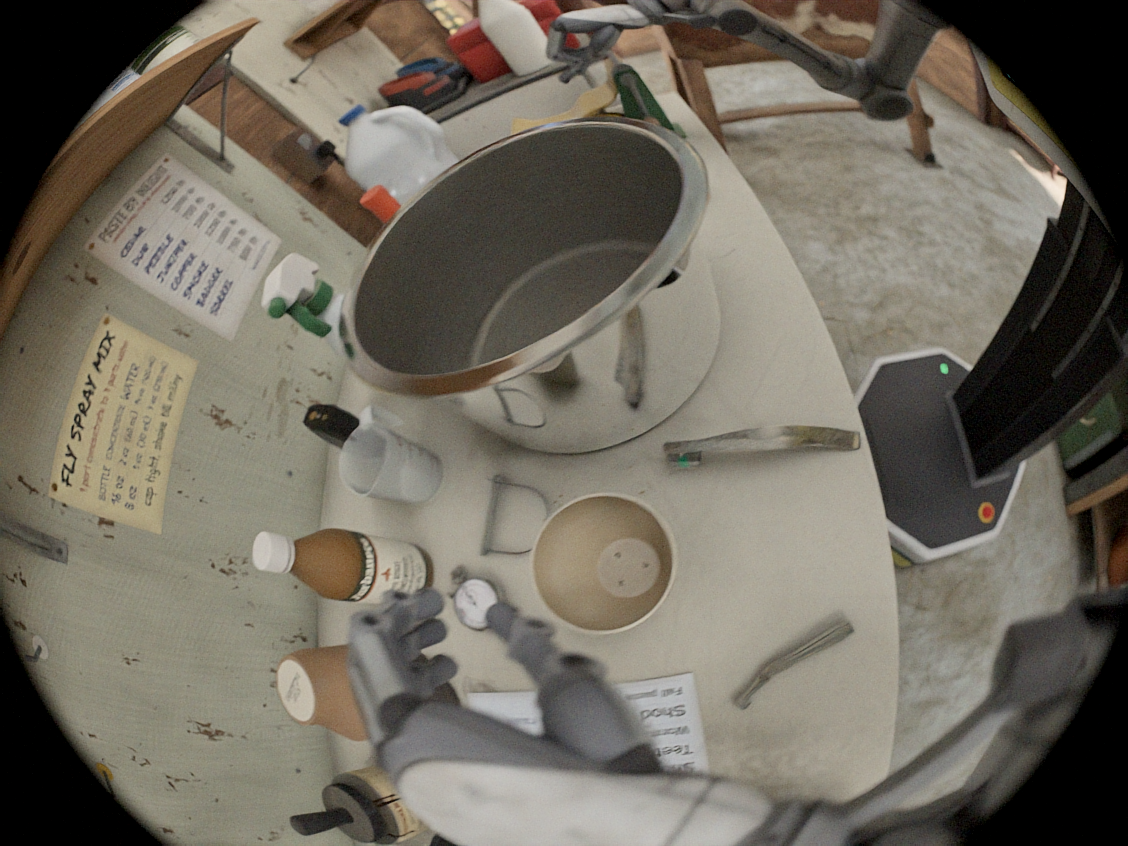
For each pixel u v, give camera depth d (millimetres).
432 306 426
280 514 451
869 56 268
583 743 92
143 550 269
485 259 454
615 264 454
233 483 398
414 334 398
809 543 286
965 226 1031
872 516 270
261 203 454
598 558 345
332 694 275
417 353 392
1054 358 315
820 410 315
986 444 602
